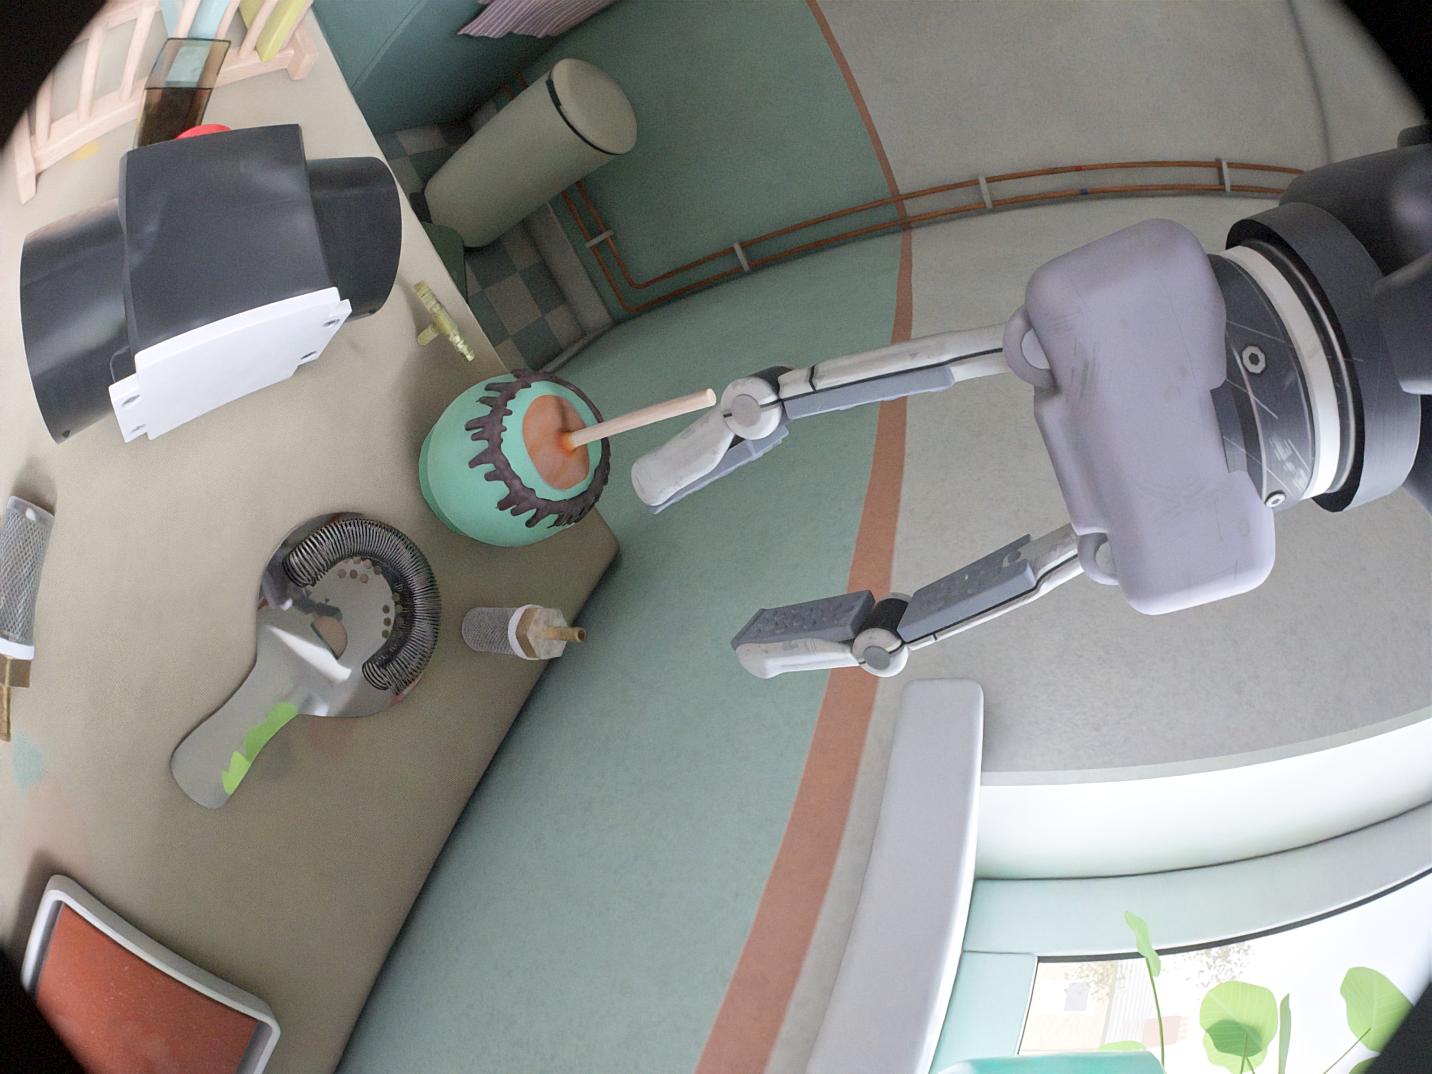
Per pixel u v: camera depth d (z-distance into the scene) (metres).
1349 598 0.098
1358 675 0.079
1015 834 0.181
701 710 0.231
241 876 0.111
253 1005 0.080
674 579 0.319
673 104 0.950
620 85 0.930
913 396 0.372
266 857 0.125
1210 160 0.539
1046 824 0.165
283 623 0.155
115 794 0.071
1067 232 0.605
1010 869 0.225
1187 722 0.122
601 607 0.329
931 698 0.155
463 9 0.498
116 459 0.089
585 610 0.334
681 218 1.191
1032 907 0.215
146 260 0.057
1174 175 0.625
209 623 0.126
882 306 0.583
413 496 0.221
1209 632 0.138
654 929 0.154
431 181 0.935
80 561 0.074
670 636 0.279
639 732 0.235
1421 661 0.054
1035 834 0.176
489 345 0.264
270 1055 0.076
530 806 0.222
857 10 0.655
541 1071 0.111
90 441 0.077
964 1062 0.102
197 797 0.104
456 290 0.241
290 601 0.159
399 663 0.203
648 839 0.187
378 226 0.132
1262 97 0.319
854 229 1.080
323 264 0.113
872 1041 0.081
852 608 0.108
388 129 0.812
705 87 0.899
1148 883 0.184
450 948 0.166
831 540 0.284
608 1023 0.126
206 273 0.077
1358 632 0.087
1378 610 0.083
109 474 0.086
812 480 0.339
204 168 0.064
